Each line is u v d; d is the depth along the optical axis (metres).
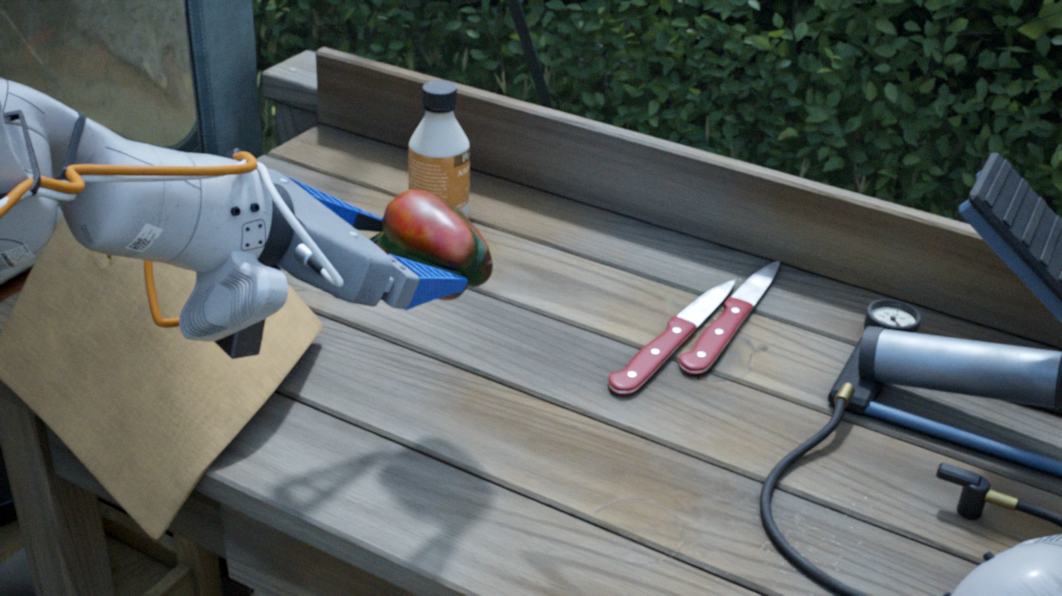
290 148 1.444
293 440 1.010
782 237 1.256
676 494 0.975
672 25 3.612
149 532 0.992
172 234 0.771
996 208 0.948
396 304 0.853
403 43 4.159
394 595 0.945
